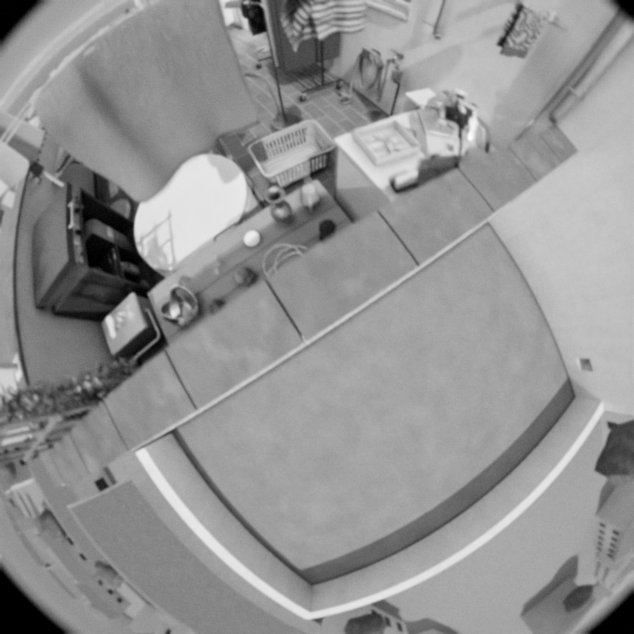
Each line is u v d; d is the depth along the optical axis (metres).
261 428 1.522
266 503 1.431
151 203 1.487
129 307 1.272
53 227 0.814
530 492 1.086
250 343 0.562
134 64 0.190
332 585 1.210
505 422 1.496
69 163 1.066
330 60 1.844
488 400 1.528
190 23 0.178
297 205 1.130
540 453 1.340
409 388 1.555
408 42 1.061
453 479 1.441
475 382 1.551
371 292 0.577
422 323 1.616
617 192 0.579
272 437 1.512
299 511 1.422
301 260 0.590
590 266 0.986
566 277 1.229
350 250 0.592
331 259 0.589
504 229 1.605
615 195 0.601
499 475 1.425
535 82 0.628
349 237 0.597
